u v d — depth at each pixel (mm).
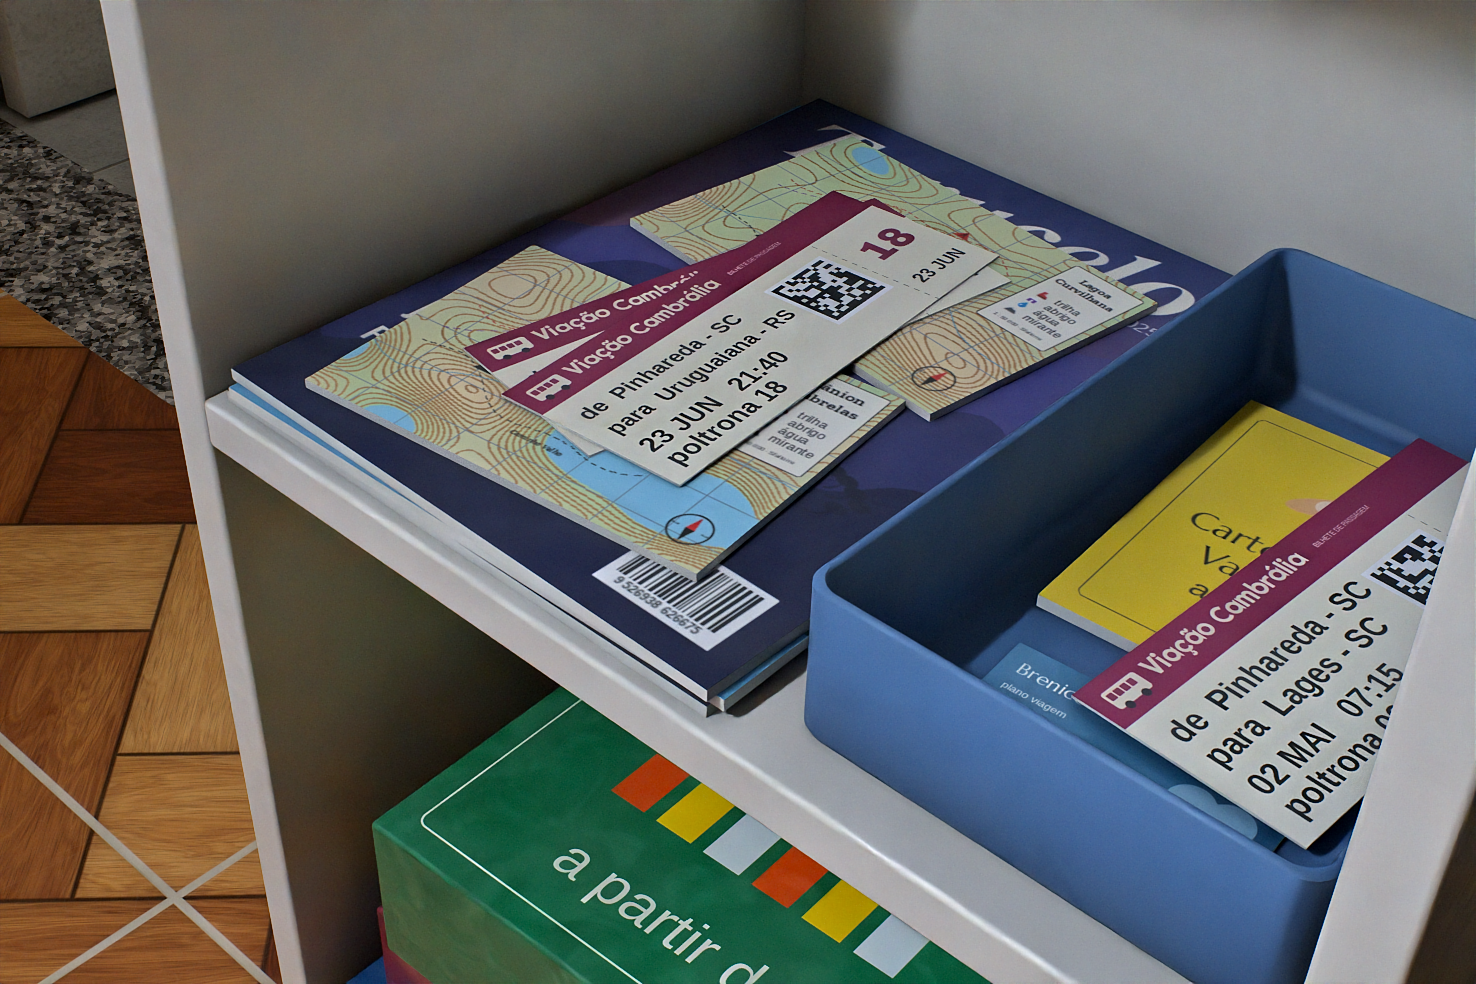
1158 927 422
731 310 616
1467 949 399
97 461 1267
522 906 656
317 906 754
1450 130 584
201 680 1102
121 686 1096
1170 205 666
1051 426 519
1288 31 606
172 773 1043
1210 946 413
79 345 1377
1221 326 580
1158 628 510
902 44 717
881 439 569
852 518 538
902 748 457
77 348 1374
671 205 673
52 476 1252
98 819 1015
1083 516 555
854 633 451
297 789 714
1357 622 513
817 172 696
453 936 682
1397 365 582
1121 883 424
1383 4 580
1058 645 511
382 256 629
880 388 590
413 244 637
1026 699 491
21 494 1236
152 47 528
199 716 1078
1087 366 604
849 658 456
